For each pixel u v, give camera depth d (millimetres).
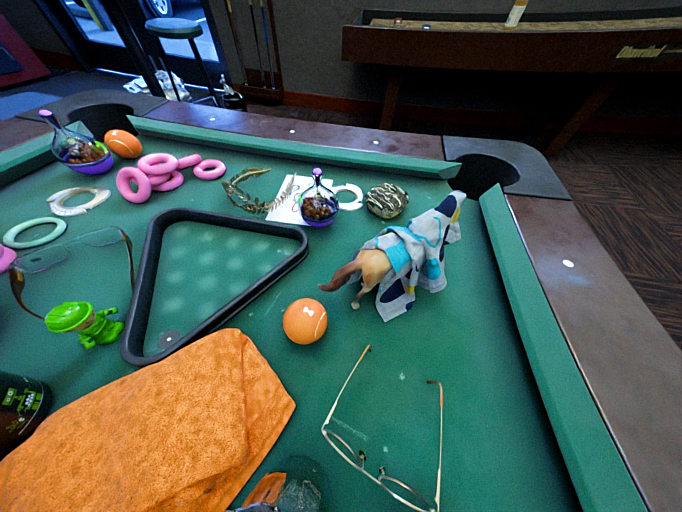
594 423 271
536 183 541
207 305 383
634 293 372
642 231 1606
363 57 1719
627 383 296
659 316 1241
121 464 237
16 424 267
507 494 264
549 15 1877
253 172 584
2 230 470
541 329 332
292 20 2247
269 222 462
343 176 623
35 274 414
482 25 1830
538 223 463
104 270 421
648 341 328
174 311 376
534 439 293
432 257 319
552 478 274
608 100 2279
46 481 241
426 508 255
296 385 316
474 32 1535
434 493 261
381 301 383
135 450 239
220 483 256
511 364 342
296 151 616
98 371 325
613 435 266
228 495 251
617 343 325
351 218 522
